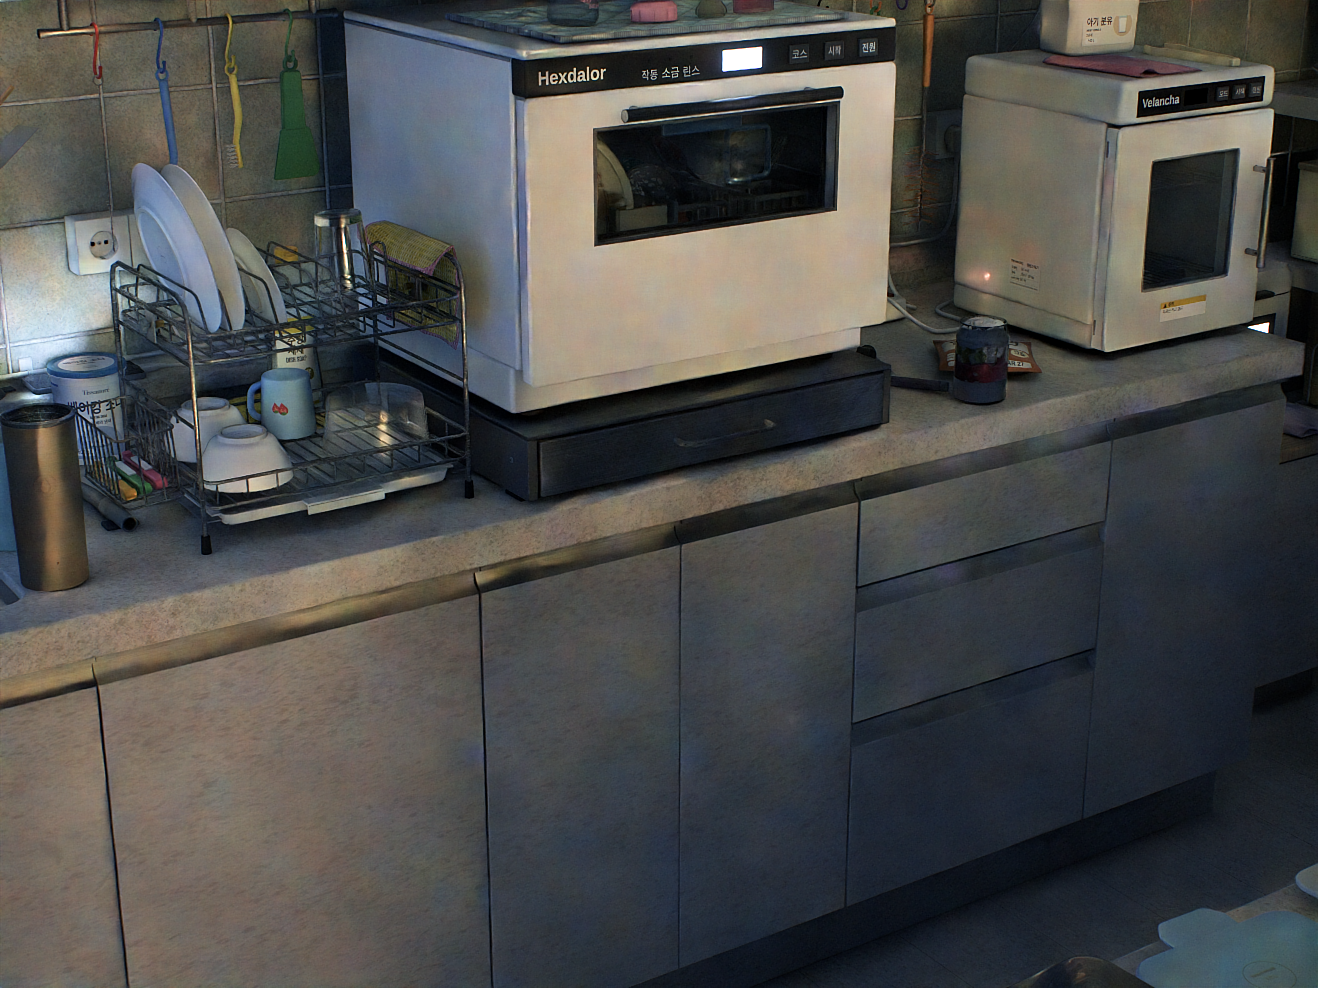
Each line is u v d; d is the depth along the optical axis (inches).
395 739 98.61
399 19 103.40
